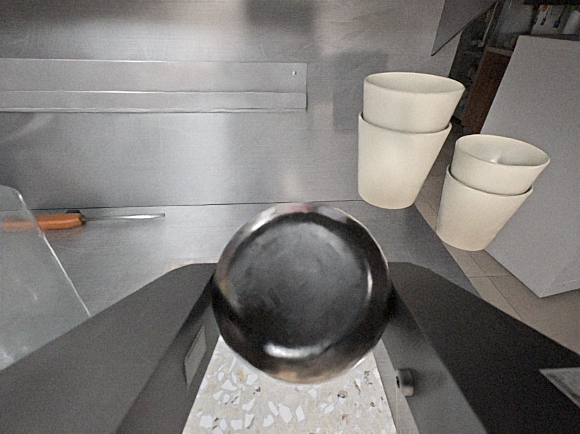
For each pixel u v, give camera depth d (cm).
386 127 22.9
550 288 155.0
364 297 8.1
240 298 8.5
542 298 158.5
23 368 5.9
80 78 47.2
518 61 152.3
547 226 149.8
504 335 6.7
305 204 9.8
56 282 45.8
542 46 140.7
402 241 55.1
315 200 65.3
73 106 48.6
